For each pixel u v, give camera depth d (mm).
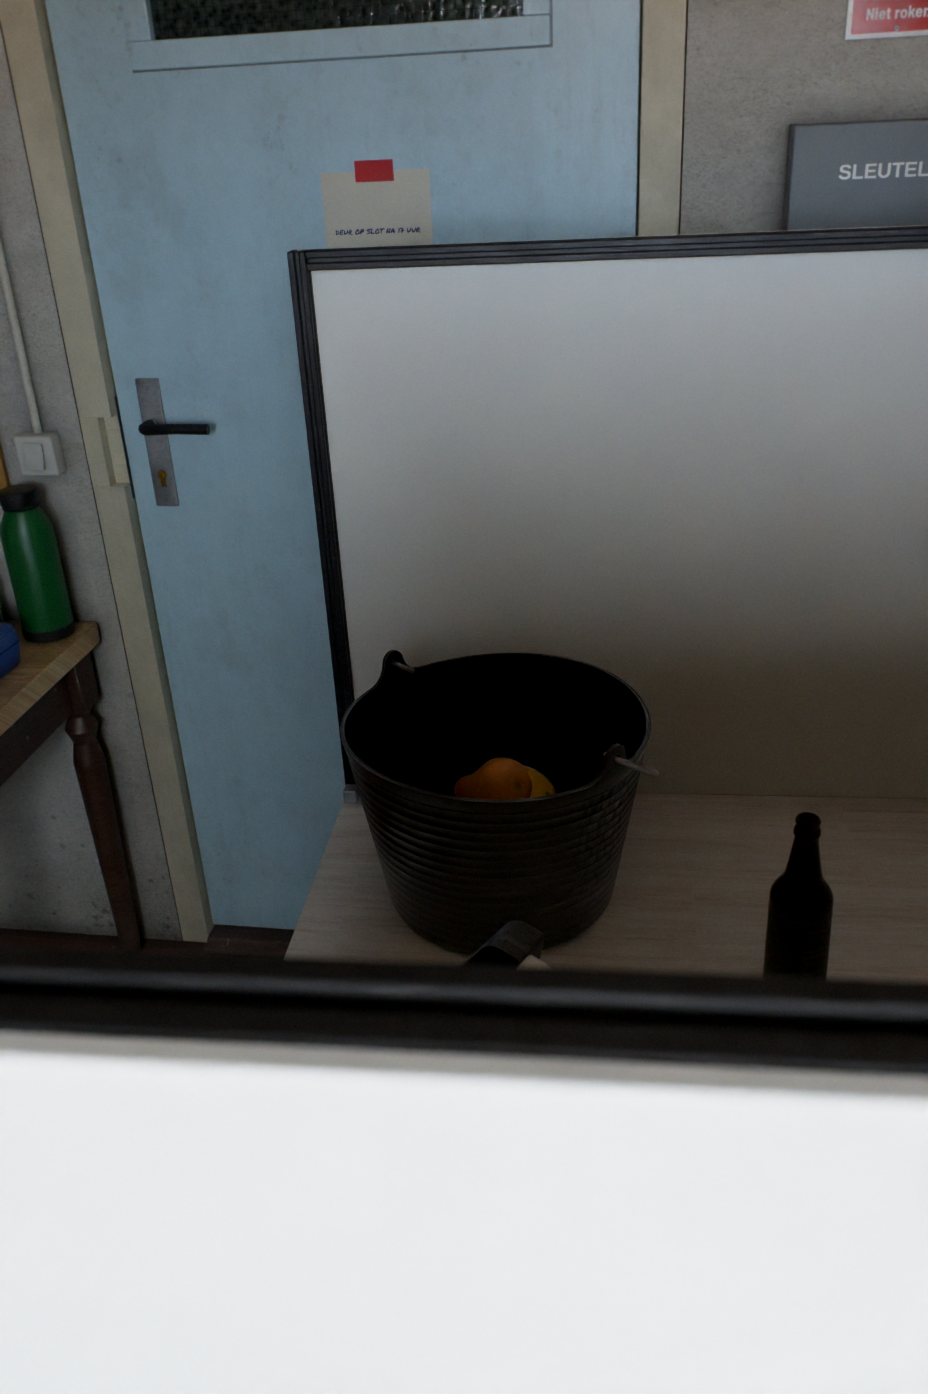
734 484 1296
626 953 1213
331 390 1300
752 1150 161
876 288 1187
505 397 1281
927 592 1328
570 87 1634
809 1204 165
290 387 1899
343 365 1286
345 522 1370
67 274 1848
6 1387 209
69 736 2160
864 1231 166
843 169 1536
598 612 1386
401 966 184
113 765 2281
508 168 1695
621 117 1641
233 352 1887
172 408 1948
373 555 1386
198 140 1747
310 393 1289
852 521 1300
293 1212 178
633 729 1259
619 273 1209
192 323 1876
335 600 1397
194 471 1994
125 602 2107
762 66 1563
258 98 1706
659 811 1453
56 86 1742
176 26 1696
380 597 1410
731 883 1313
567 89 1636
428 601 1405
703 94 1589
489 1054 167
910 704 1394
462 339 1258
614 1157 165
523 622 1403
